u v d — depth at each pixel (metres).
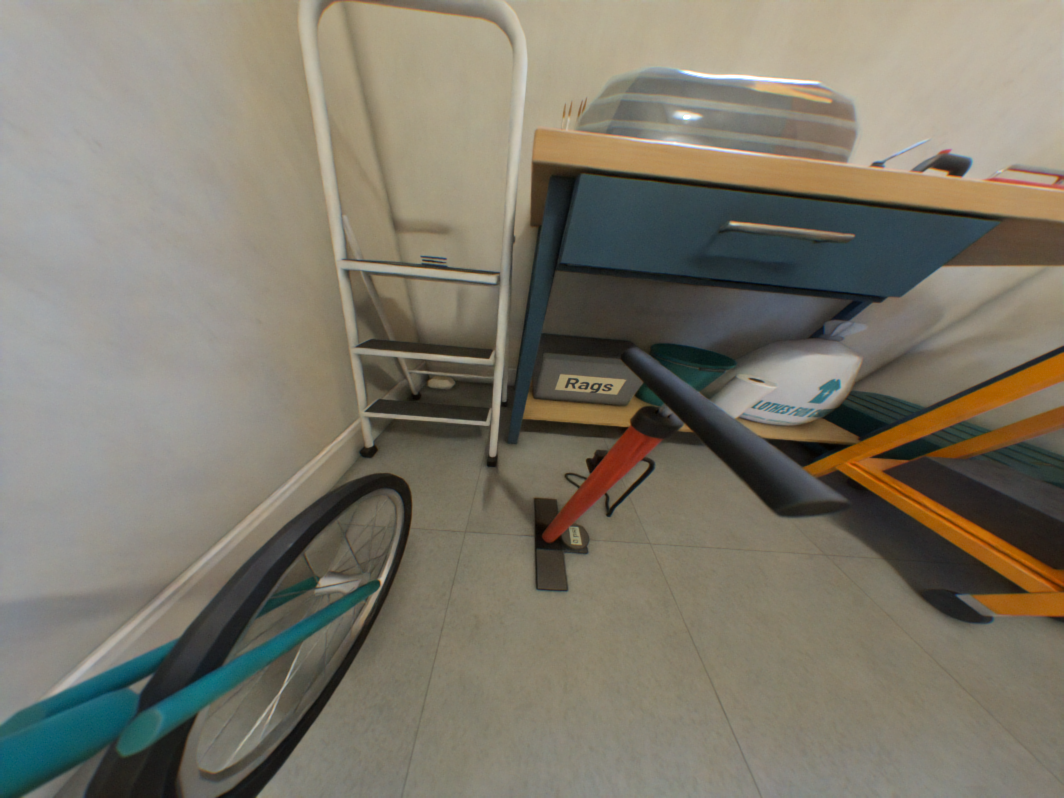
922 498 0.582
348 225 0.519
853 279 0.400
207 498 0.397
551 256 0.421
